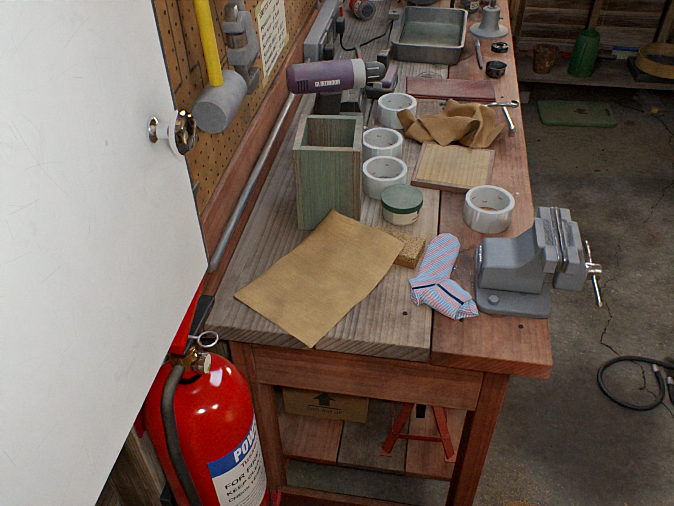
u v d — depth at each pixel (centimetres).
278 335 101.8
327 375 112.3
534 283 103.3
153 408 77.1
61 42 33.4
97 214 38.9
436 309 103.1
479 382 106.3
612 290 232.4
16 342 32.1
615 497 171.3
